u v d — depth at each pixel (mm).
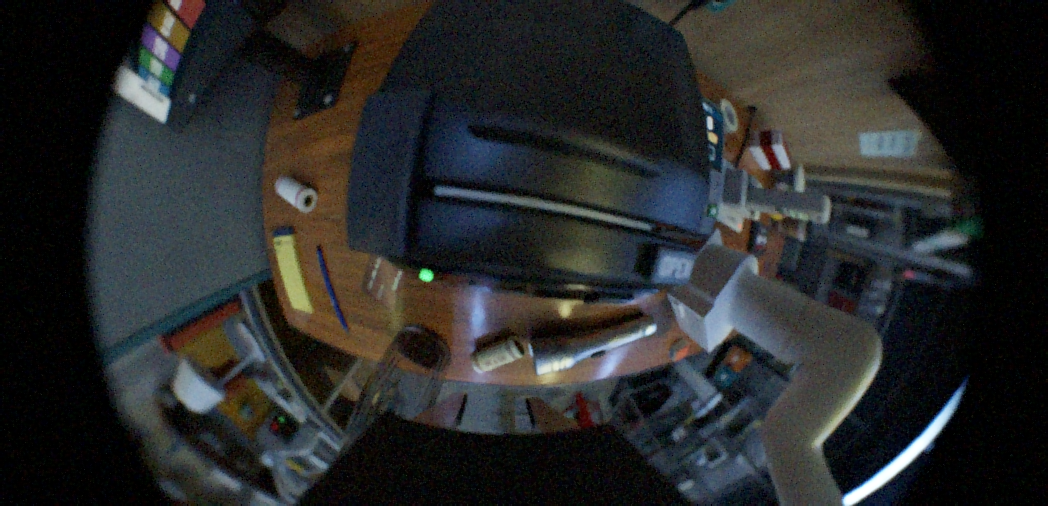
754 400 1063
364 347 204
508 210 59
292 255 148
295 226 148
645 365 272
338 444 362
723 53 101
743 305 140
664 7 82
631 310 233
